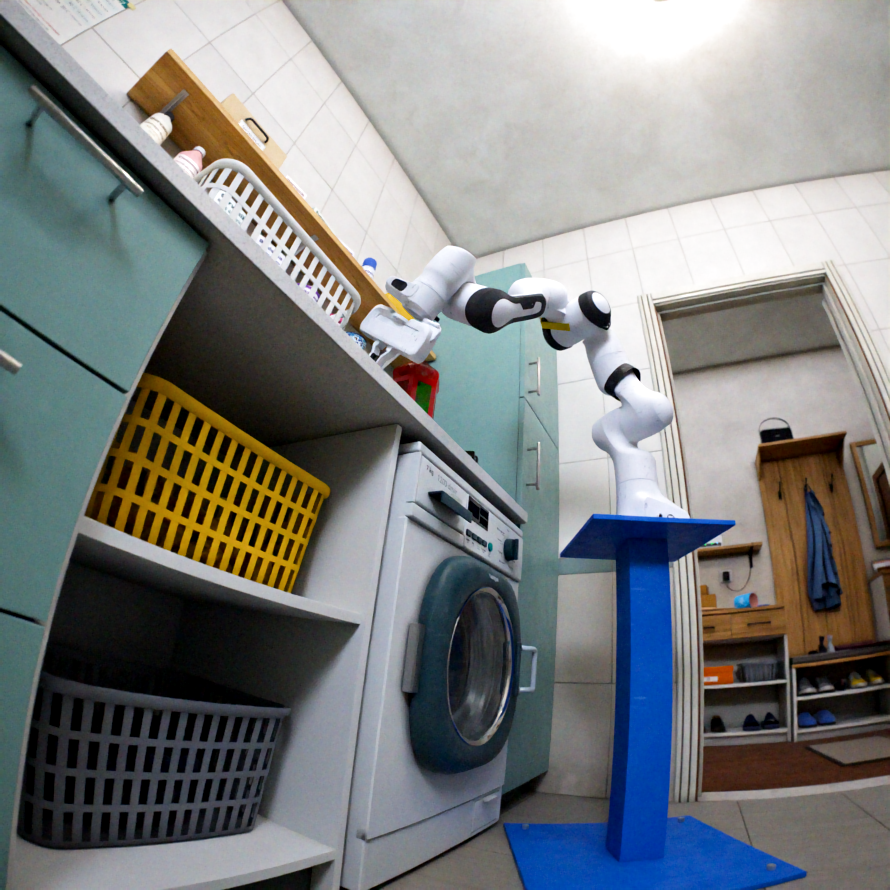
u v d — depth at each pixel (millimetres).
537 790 1327
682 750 1190
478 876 659
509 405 1622
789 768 1306
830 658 1930
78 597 738
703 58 1565
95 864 303
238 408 920
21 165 305
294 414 921
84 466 365
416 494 870
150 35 950
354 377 786
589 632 1539
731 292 1912
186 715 496
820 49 1345
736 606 2429
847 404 2807
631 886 572
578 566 1677
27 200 316
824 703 2045
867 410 1526
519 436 1544
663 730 825
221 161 666
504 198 2441
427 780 743
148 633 860
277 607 660
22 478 308
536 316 1117
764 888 489
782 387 3128
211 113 991
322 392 838
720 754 1806
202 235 525
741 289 1885
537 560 1492
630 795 760
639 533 1011
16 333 312
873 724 1646
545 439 1778
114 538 404
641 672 890
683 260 2115
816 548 2391
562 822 999
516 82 1839
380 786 630
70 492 348
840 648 2064
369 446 914
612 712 1364
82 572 758
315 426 958
